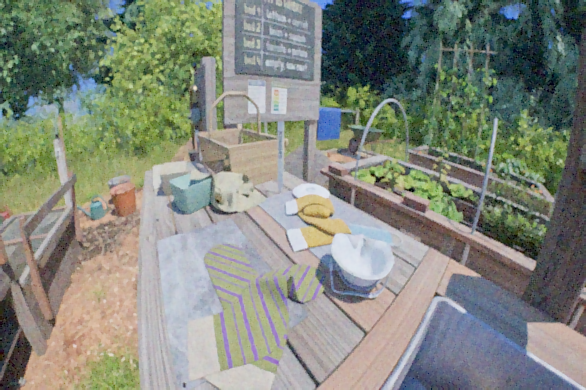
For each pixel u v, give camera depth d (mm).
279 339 267
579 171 158
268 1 1404
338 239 401
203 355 238
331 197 715
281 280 320
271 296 322
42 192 2927
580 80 152
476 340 251
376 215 1690
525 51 4308
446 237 1158
